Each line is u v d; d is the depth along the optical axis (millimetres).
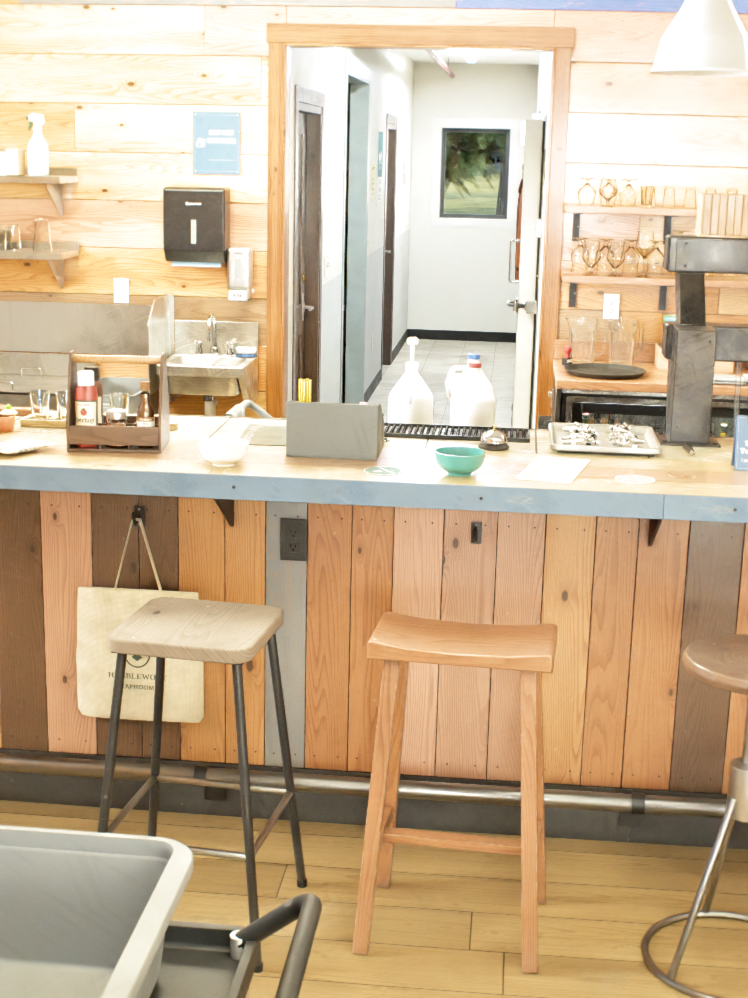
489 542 3822
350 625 3937
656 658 3851
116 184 6731
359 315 10368
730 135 6401
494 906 3622
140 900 1707
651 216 6519
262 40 6512
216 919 3530
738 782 3255
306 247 7882
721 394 6018
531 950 3310
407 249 14188
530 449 3967
